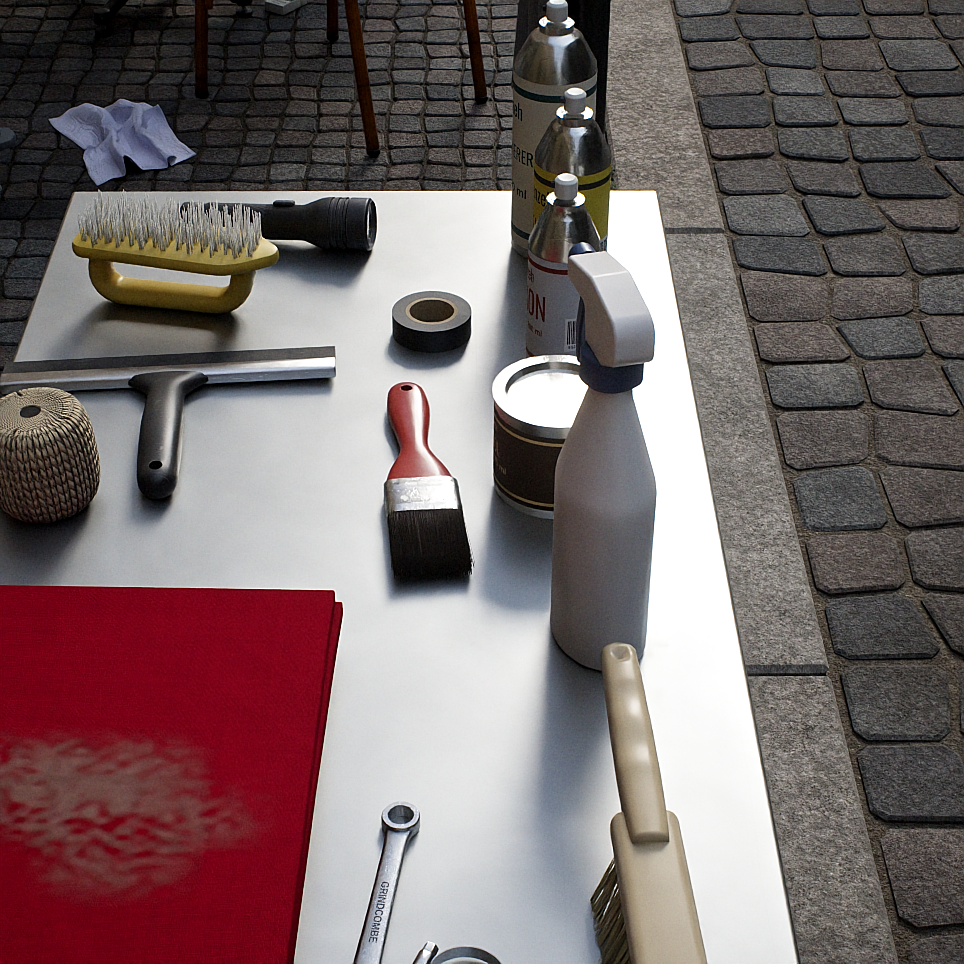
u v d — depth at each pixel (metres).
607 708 1.028
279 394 1.401
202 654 1.095
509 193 1.663
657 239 1.595
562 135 1.399
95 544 1.253
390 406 1.365
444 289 1.526
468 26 3.858
